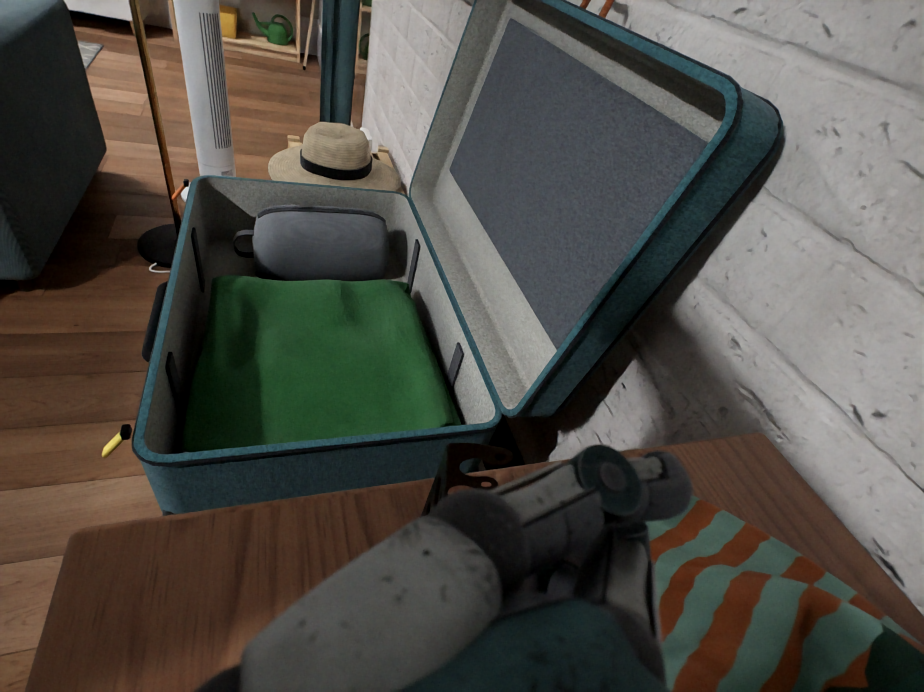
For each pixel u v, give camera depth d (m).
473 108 0.768
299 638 0.062
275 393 0.572
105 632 0.178
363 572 0.072
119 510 0.970
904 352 0.283
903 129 0.280
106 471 1.021
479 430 0.499
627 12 0.492
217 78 1.597
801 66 0.334
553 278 0.530
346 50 1.829
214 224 0.804
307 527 0.224
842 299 0.313
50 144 1.357
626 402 0.515
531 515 0.091
